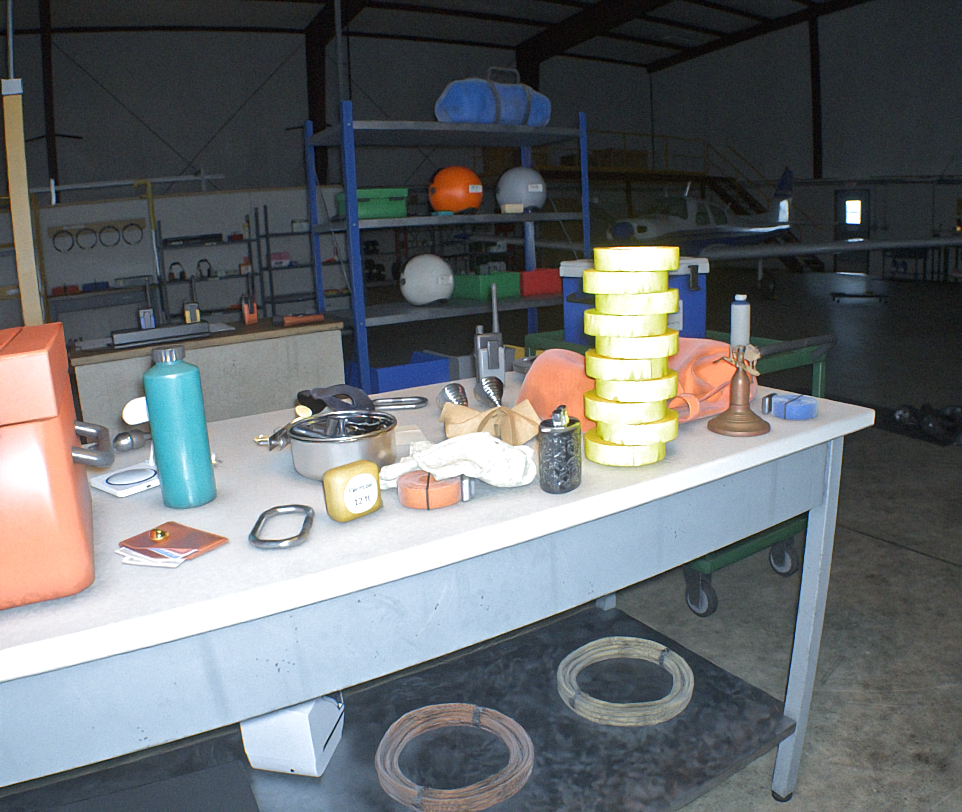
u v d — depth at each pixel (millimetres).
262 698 764
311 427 1076
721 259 11394
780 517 1221
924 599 2263
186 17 14314
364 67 17280
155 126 14952
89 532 752
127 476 1015
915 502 3089
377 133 2927
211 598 674
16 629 603
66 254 7355
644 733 1423
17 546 626
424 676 1666
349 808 1238
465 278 3482
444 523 846
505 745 1412
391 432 1034
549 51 18179
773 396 1258
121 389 2462
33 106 13433
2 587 623
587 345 2579
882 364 6170
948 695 1751
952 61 14084
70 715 649
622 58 21159
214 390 2651
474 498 922
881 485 3328
